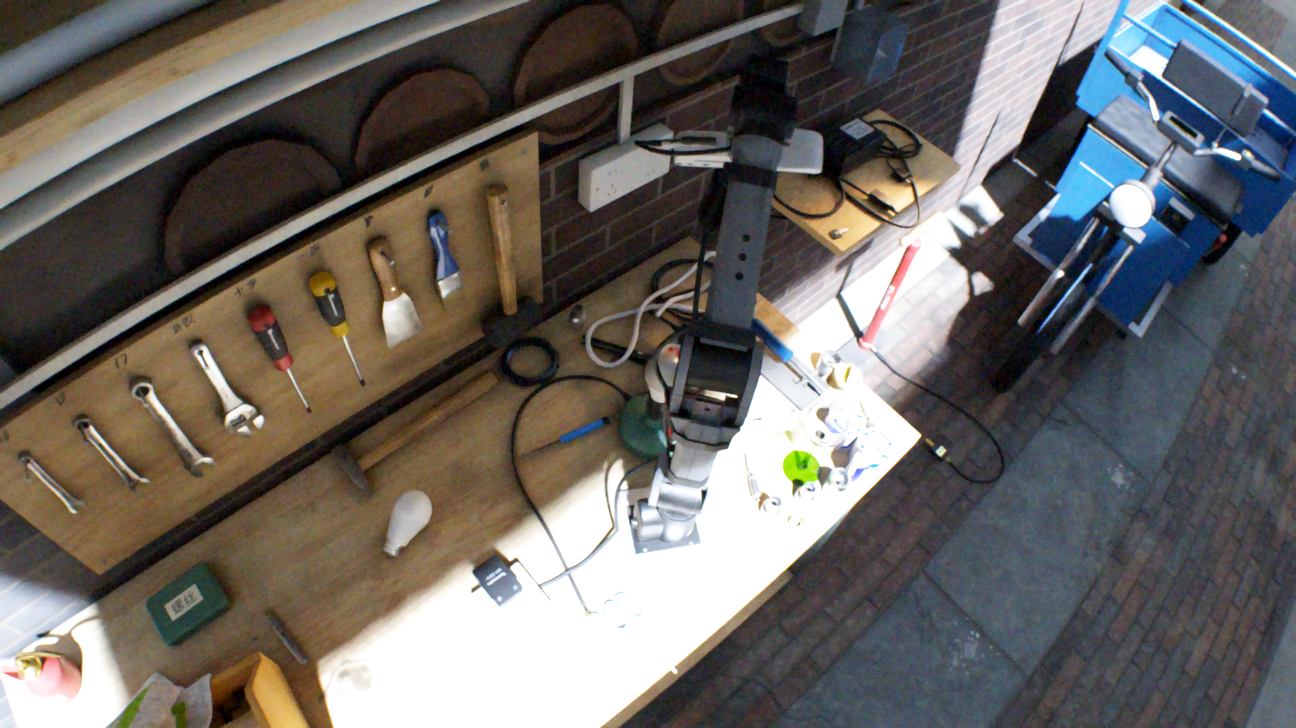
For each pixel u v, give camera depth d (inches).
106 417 31.27
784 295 82.81
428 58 32.48
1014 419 85.79
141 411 32.66
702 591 41.26
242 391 36.77
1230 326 97.10
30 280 25.52
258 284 33.01
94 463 32.37
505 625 38.56
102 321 29.43
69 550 34.51
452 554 42.26
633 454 46.47
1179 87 80.69
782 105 29.00
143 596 39.45
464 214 39.46
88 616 38.32
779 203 57.05
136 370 30.95
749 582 41.59
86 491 33.03
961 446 83.43
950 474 81.31
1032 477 80.86
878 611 71.60
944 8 61.40
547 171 42.44
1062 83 110.85
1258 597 69.67
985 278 100.18
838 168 58.32
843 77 57.77
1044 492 79.63
